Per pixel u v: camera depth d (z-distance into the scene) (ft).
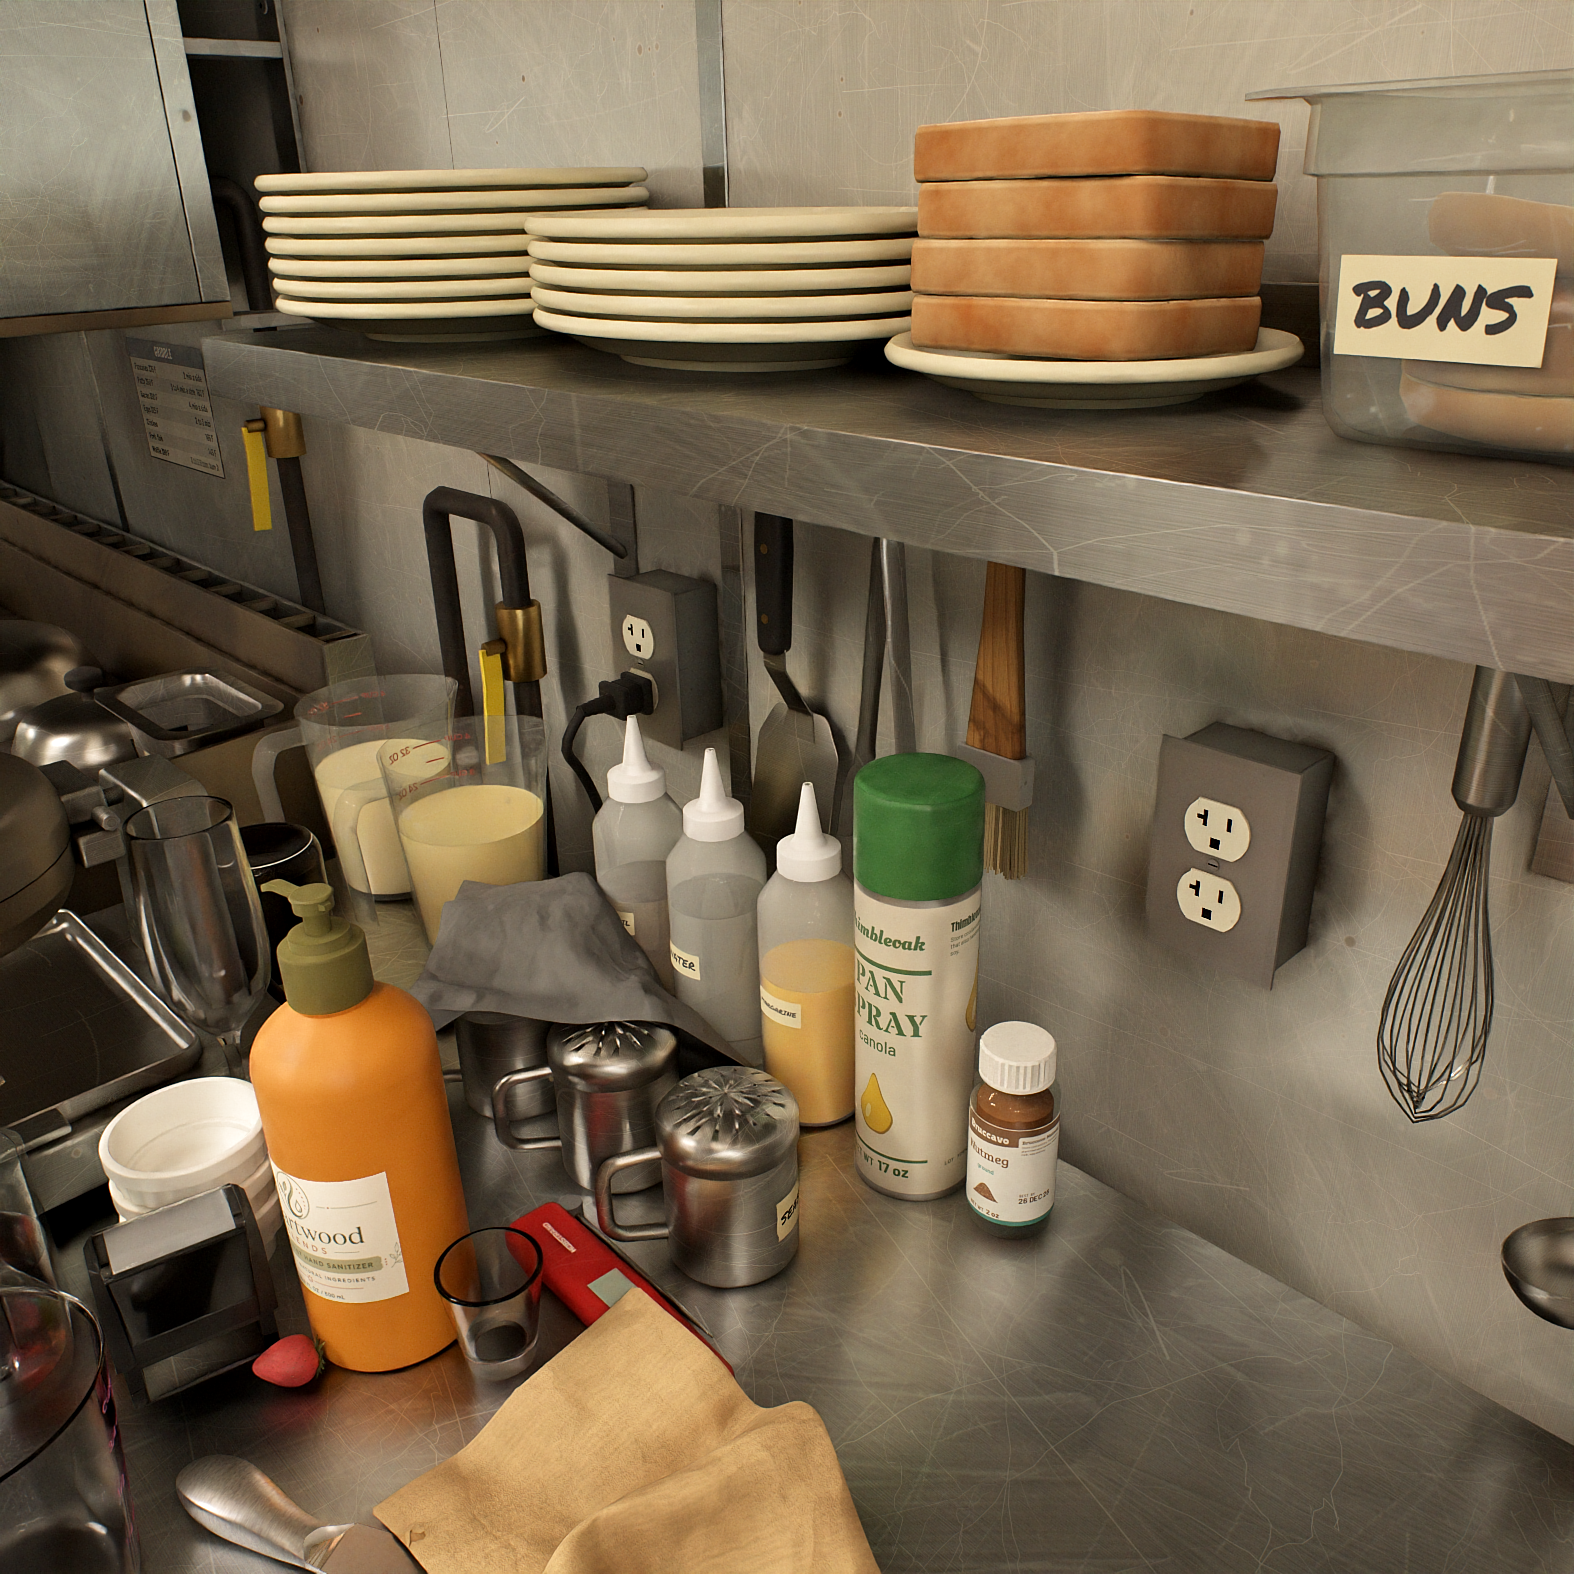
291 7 3.657
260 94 3.919
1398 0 1.743
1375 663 2.031
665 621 3.027
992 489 1.427
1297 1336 2.076
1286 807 2.043
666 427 1.781
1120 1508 1.816
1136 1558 1.750
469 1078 2.588
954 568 2.569
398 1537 1.776
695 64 2.657
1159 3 1.965
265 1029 1.928
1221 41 1.918
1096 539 1.353
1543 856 1.930
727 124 2.644
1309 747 2.146
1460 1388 1.981
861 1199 2.377
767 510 1.688
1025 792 2.459
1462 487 1.214
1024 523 1.411
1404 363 1.407
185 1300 1.974
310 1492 1.867
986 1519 1.806
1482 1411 1.944
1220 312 1.628
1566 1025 1.988
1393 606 1.157
